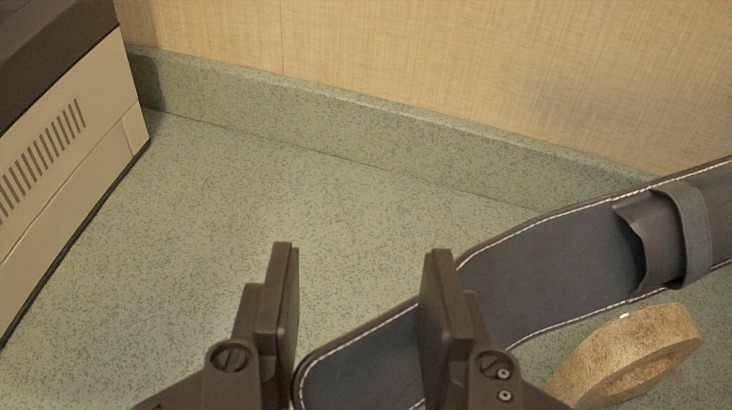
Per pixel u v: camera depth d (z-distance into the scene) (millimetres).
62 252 548
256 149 693
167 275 556
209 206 624
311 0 556
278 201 638
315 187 658
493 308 190
